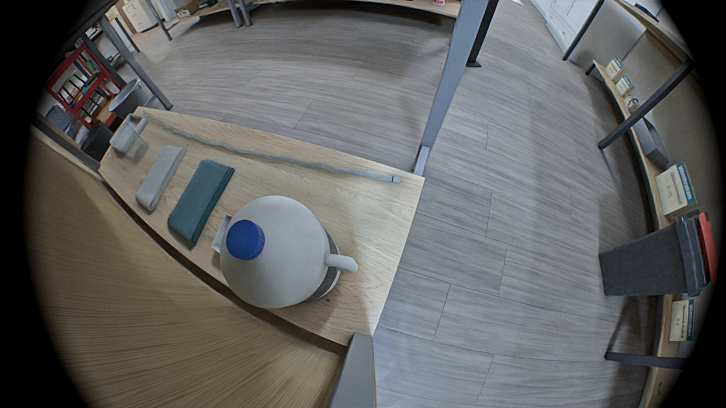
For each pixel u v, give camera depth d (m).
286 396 0.198
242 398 0.155
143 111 0.707
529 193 0.741
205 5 1.338
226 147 0.588
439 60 1.053
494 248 0.660
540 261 0.639
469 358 0.528
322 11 1.364
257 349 0.290
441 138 0.824
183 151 0.578
